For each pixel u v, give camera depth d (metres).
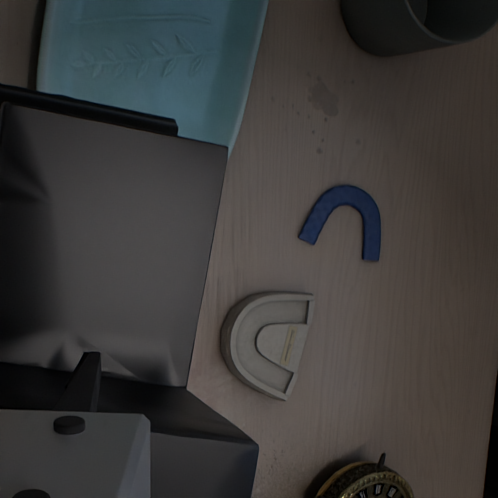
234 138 0.566
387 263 0.633
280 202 0.600
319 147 0.601
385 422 0.659
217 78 0.563
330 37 0.588
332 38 0.589
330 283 0.623
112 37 0.534
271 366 0.609
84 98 0.533
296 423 0.636
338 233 0.617
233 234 0.595
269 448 0.634
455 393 0.672
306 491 0.649
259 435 0.629
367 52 0.598
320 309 0.625
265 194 0.596
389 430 0.661
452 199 0.639
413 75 0.611
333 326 0.630
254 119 0.583
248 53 0.559
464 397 0.675
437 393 0.667
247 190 0.591
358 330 0.637
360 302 0.633
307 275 0.617
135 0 0.534
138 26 0.538
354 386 0.645
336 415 0.645
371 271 0.631
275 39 0.577
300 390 0.632
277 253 0.607
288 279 0.613
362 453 0.658
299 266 0.613
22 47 0.532
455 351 0.665
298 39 0.582
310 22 0.582
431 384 0.664
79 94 0.532
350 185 0.610
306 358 0.629
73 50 0.527
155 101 0.551
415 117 0.618
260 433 0.629
